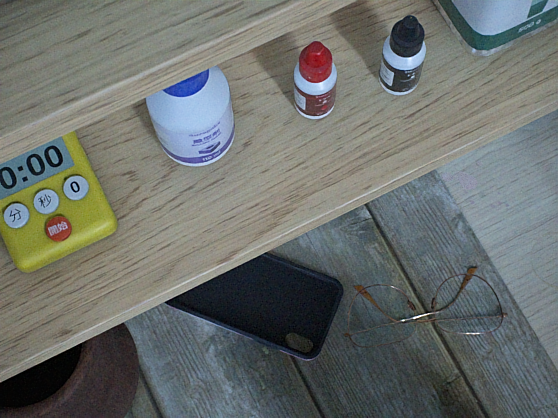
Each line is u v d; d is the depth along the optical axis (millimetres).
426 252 881
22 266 577
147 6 354
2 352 576
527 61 633
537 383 841
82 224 582
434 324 860
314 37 642
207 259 593
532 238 886
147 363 853
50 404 667
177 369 851
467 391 840
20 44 350
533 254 881
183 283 589
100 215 583
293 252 884
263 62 636
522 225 890
